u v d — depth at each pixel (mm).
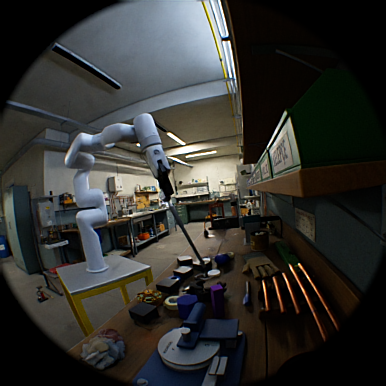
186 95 2296
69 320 1271
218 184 7978
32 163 2544
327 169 89
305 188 94
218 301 388
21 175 2744
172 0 771
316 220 509
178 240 5038
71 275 691
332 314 215
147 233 4824
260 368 182
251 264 669
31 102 1530
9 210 2346
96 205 859
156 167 575
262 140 805
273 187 195
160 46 1382
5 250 2955
